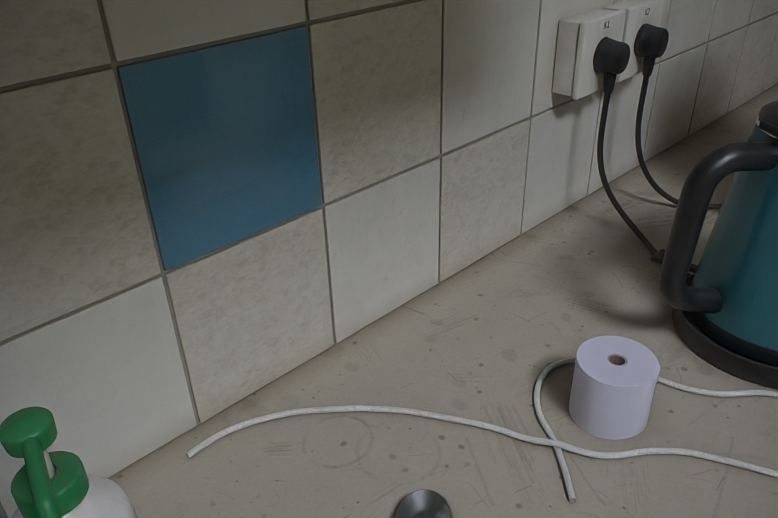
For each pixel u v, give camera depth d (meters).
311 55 0.521
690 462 0.530
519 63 0.712
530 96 0.748
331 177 0.580
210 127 0.480
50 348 0.455
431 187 0.682
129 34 0.417
